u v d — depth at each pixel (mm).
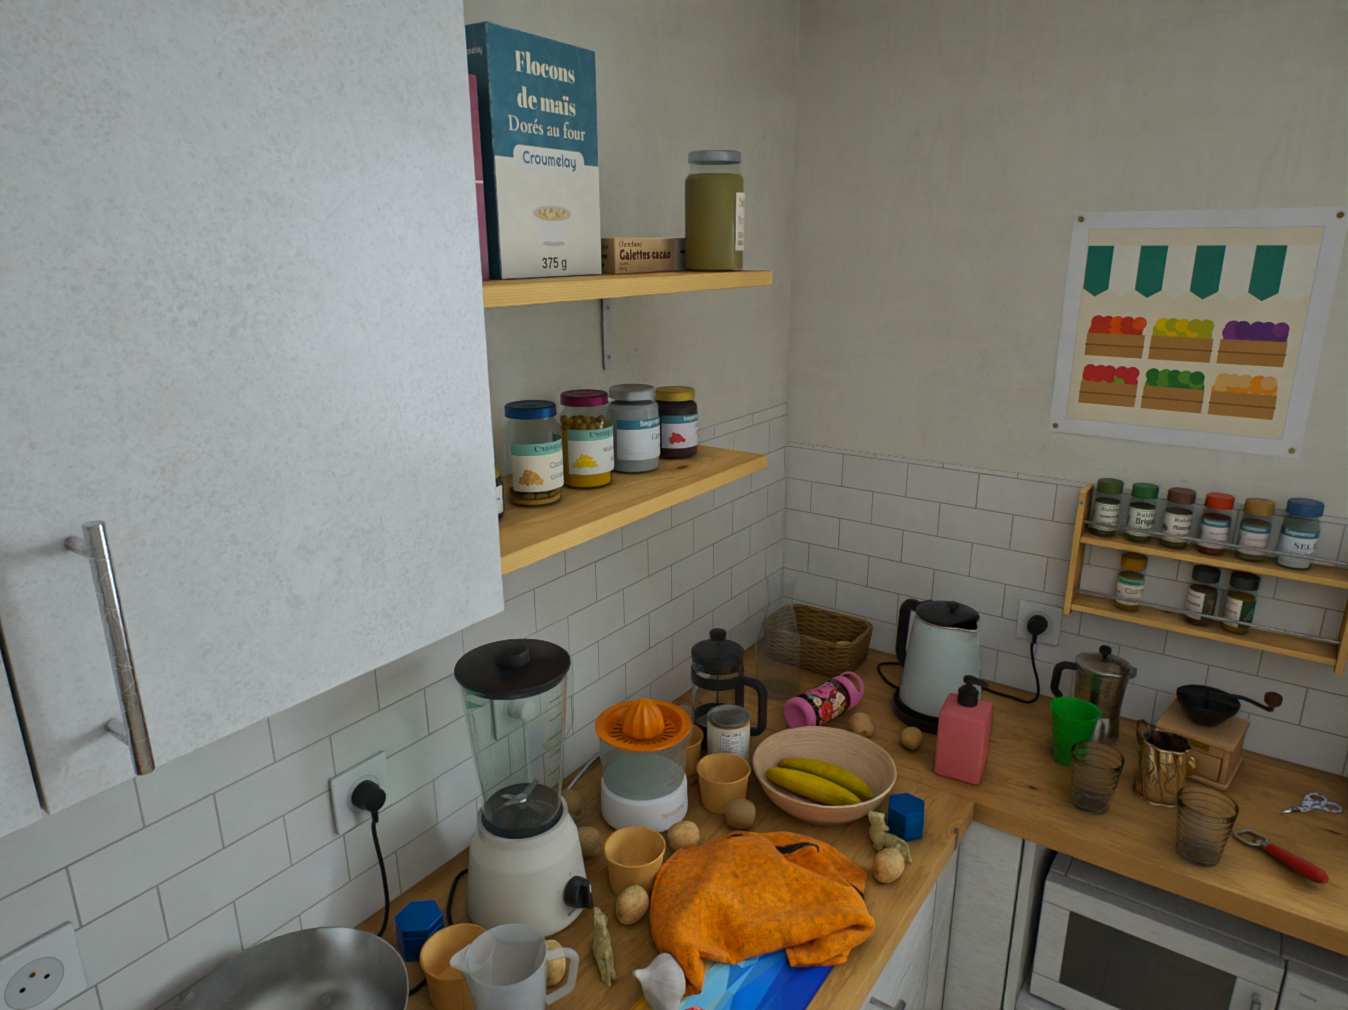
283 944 1042
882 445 1888
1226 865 1312
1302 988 1291
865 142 1753
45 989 874
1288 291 1414
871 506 1929
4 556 512
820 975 1117
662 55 1440
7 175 483
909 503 1875
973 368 1737
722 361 1745
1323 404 1425
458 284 751
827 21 1738
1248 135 1397
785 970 1125
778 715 1733
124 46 519
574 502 1161
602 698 1585
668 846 1358
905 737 1603
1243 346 1467
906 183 1725
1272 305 1431
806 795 1451
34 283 502
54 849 868
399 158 684
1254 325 1452
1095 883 1475
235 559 628
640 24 1384
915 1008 1451
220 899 1026
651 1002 1056
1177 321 1514
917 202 1722
